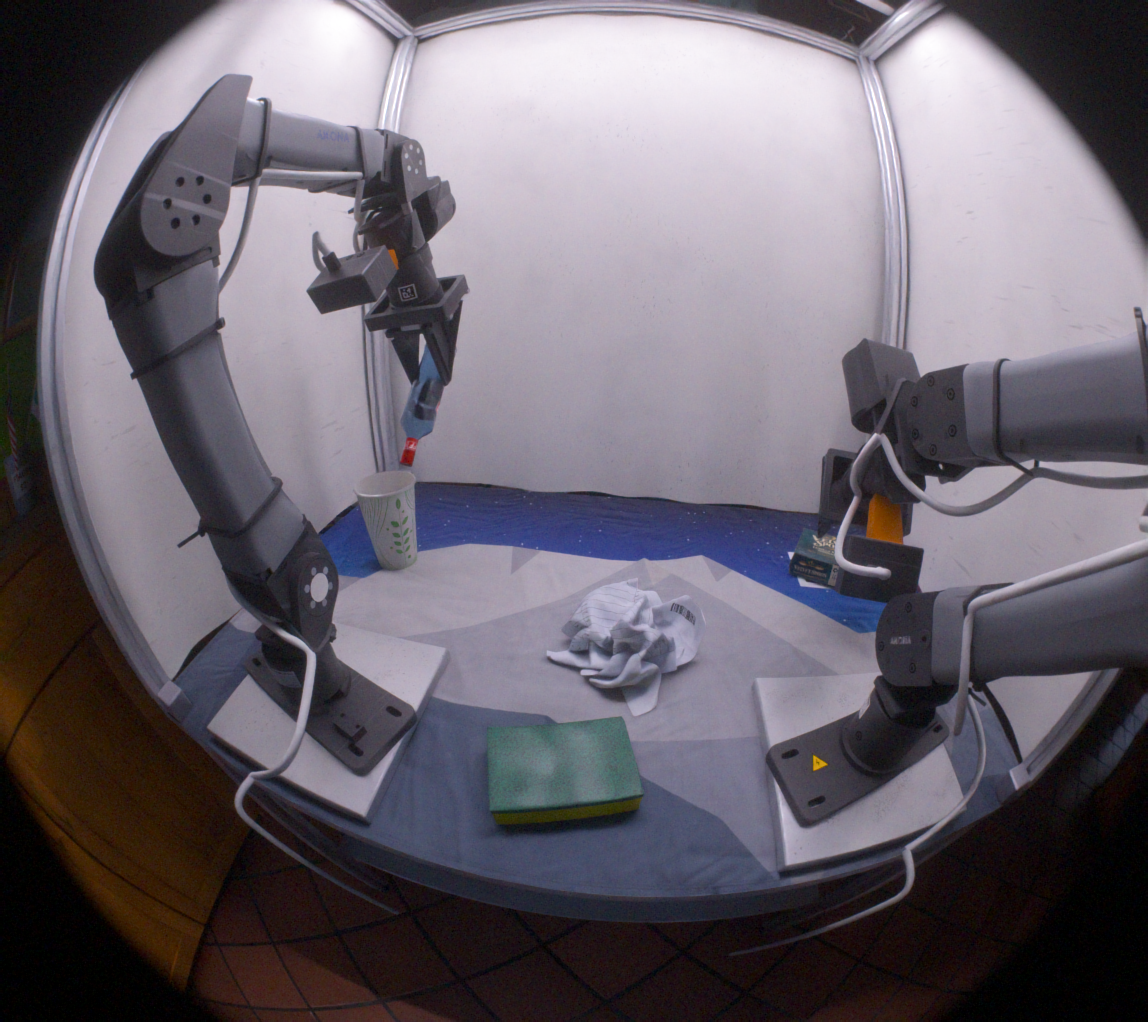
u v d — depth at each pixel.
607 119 0.445
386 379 0.661
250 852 0.508
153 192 0.056
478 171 0.506
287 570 0.232
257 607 0.238
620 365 0.632
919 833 0.162
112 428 0.194
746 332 0.577
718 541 0.590
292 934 0.347
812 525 0.642
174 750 0.391
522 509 0.667
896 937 0.303
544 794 0.226
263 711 0.259
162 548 0.279
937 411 0.192
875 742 0.213
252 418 0.403
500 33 0.345
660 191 0.493
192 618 0.319
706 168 0.462
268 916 0.362
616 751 0.257
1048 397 0.091
